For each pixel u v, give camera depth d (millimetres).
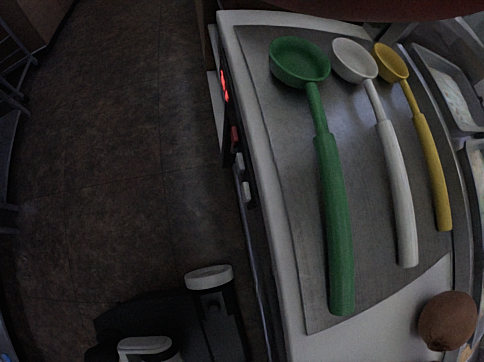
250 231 675
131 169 936
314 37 200
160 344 503
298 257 142
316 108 144
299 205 151
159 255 858
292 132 164
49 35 988
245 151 187
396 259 146
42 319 687
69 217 853
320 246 145
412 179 166
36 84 1024
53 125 958
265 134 166
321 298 135
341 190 130
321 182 142
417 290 143
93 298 773
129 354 477
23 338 613
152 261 849
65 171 904
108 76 1057
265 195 155
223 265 813
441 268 150
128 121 993
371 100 159
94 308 760
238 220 921
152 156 959
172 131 995
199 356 616
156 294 722
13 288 696
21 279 724
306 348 128
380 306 138
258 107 172
